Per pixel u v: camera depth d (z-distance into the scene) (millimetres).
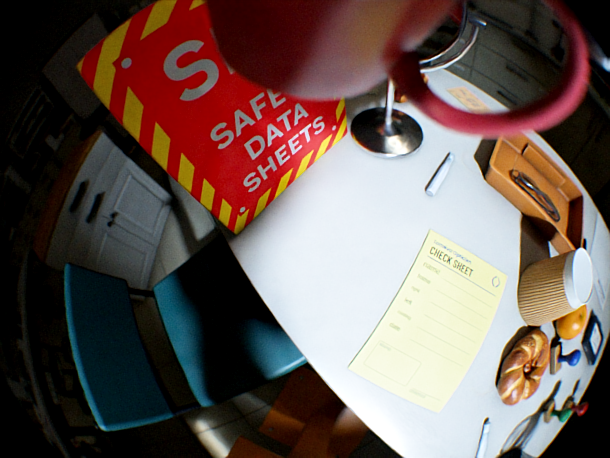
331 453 607
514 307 199
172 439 686
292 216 331
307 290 280
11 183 872
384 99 412
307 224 321
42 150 1182
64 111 1366
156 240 1292
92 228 794
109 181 894
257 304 539
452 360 197
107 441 557
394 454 545
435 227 280
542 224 213
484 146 318
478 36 744
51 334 1165
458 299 230
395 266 271
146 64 109
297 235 316
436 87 411
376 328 240
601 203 411
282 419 736
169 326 548
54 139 1231
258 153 266
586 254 102
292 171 338
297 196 344
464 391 172
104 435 591
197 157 206
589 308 118
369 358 225
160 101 141
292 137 291
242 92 195
